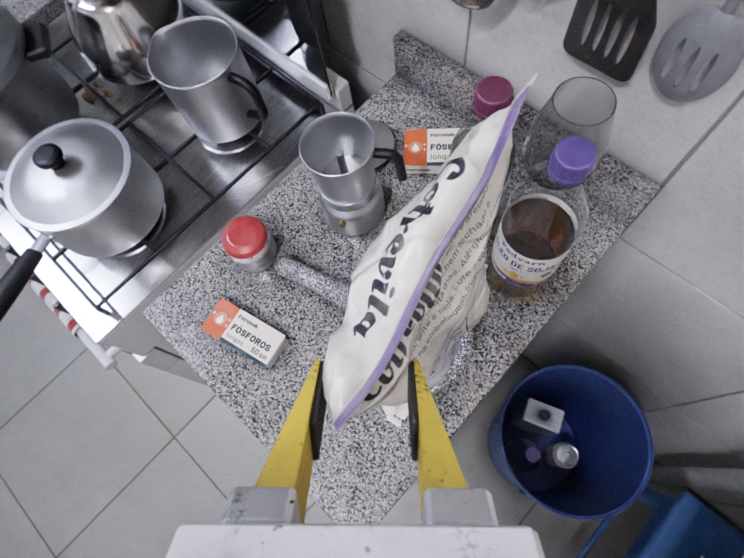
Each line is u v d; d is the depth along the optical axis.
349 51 0.860
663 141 0.534
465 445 1.388
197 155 0.818
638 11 0.408
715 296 0.660
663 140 0.533
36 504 1.452
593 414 1.191
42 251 0.648
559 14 0.507
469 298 0.215
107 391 1.552
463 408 0.579
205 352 0.637
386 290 0.165
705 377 0.830
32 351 1.628
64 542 1.407
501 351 0.598
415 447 0.156
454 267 0.194
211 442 1.464
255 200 0.787
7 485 1.483
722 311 0.673
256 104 0.693
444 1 0.609
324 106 0.827
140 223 0.705
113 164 0.654
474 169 0.165
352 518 0.550
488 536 0.102
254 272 0.670
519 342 0.600
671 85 0.438
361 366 0.157
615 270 0.781
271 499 0.121
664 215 0.614
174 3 0.808
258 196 0.787
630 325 0.877
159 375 1.554
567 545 1.278
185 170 0.810
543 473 1.338
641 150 0.564
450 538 0.101
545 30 0.534
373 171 0.580
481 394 0.583
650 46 0.464
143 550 1.378
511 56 0.598
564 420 1.380
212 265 0.681
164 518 1.402
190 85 0.789
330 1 0.787
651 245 0.674
